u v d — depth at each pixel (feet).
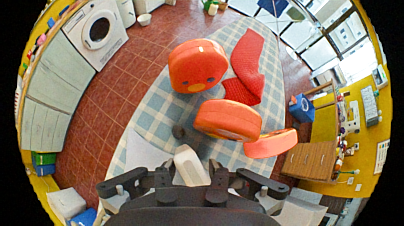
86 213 1.301
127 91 3.450
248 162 0.786
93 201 2.017
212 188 0.192
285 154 4.093
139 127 0.698
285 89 4.942
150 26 4.287
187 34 4.509
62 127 1.962
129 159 0.627
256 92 0.853
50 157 1.360
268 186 0.205
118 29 2.992
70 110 2.308
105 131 2.968
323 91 5.226
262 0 3.575
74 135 2.516
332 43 3.396
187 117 0.780
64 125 2.069
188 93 0.821
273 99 0.973
